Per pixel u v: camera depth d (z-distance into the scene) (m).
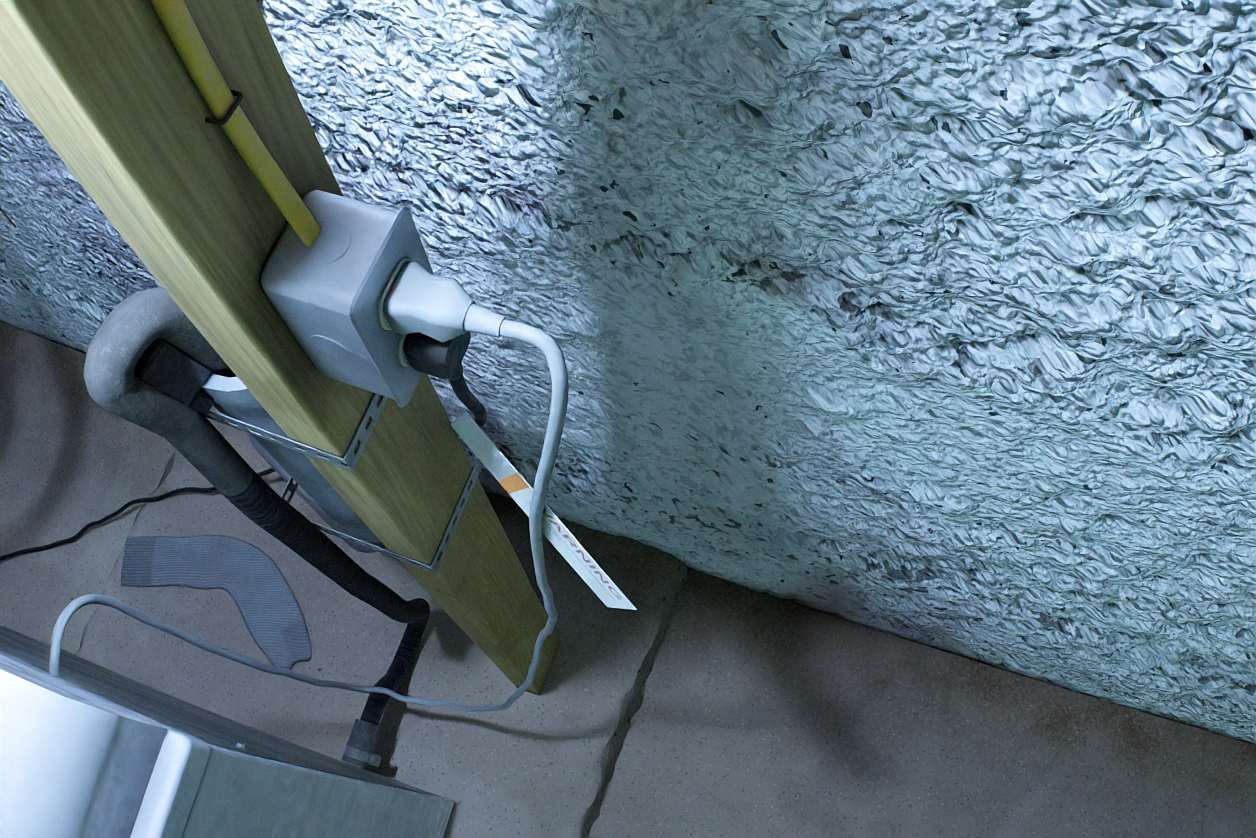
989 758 1.535
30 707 0.498
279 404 0.534
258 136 0.387
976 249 0.678
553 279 0.918
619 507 1.461
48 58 0.275
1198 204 0.558
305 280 0.433
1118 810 1.492
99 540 1.700
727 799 1.525
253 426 0.597
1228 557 0.943
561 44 0.626
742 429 1.090
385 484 0.667
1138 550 1.000
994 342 0.778
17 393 1.814
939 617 1.422
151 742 0.590
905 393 0.895
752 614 1.634
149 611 1.579
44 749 0.497
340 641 1.559
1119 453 0.836
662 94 0.648
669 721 1.573
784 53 0.570
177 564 1.589
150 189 0.346
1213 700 1.355
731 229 0.761
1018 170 0.583
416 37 0.666
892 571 1.323
